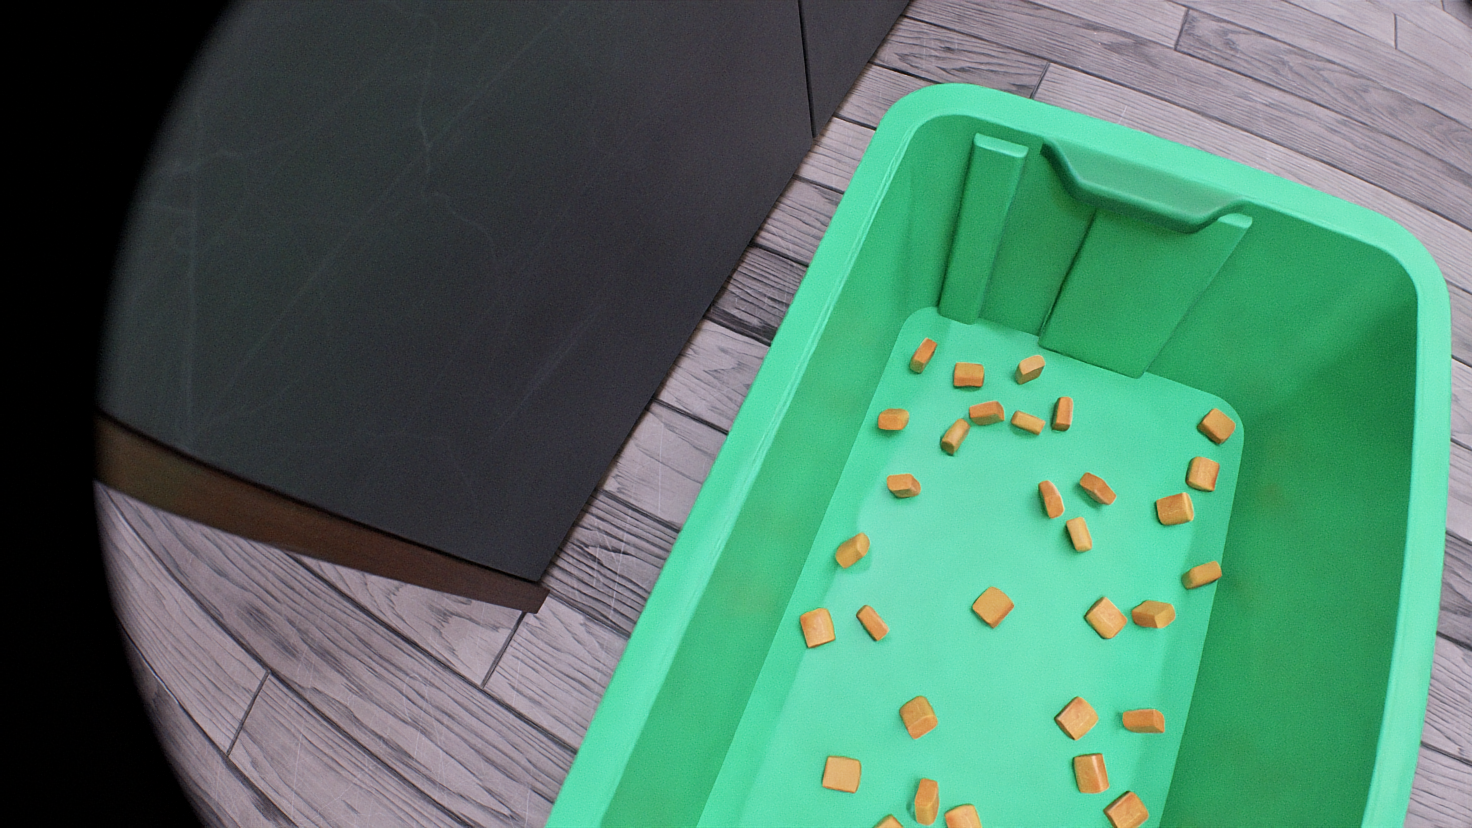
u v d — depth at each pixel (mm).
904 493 496
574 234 365
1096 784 415
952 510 507
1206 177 384
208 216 183
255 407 226
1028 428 510
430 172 261
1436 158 642
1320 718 315
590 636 493
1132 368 532
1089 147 394
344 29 200
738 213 538
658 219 436
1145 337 497
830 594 487
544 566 478
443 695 478
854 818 432
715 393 562
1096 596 480
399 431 302
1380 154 642
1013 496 509
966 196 450
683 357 576
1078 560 490
